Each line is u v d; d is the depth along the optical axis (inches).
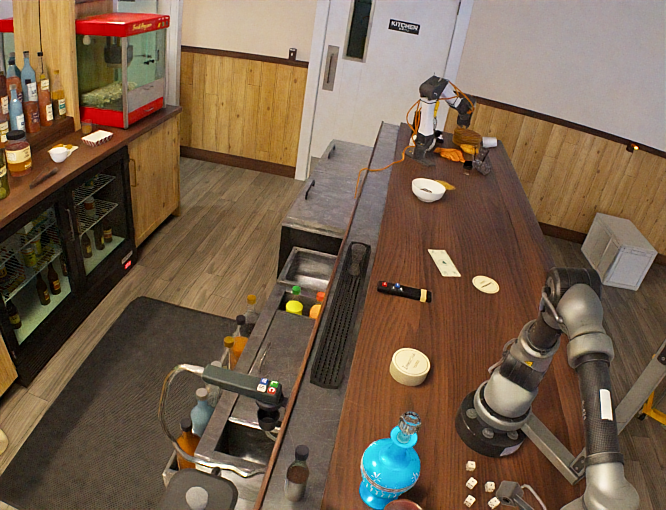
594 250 155.17
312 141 169.67
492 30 137.46
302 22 147.42
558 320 23.11
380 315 51.20
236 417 51.05
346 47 149.44
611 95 139.25
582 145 150.53
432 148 102.65
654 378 25.57
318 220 82.38
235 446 53.31
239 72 160.33
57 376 84.08
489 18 135.65
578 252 163.08
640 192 154.09
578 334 21.41
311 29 148.21
